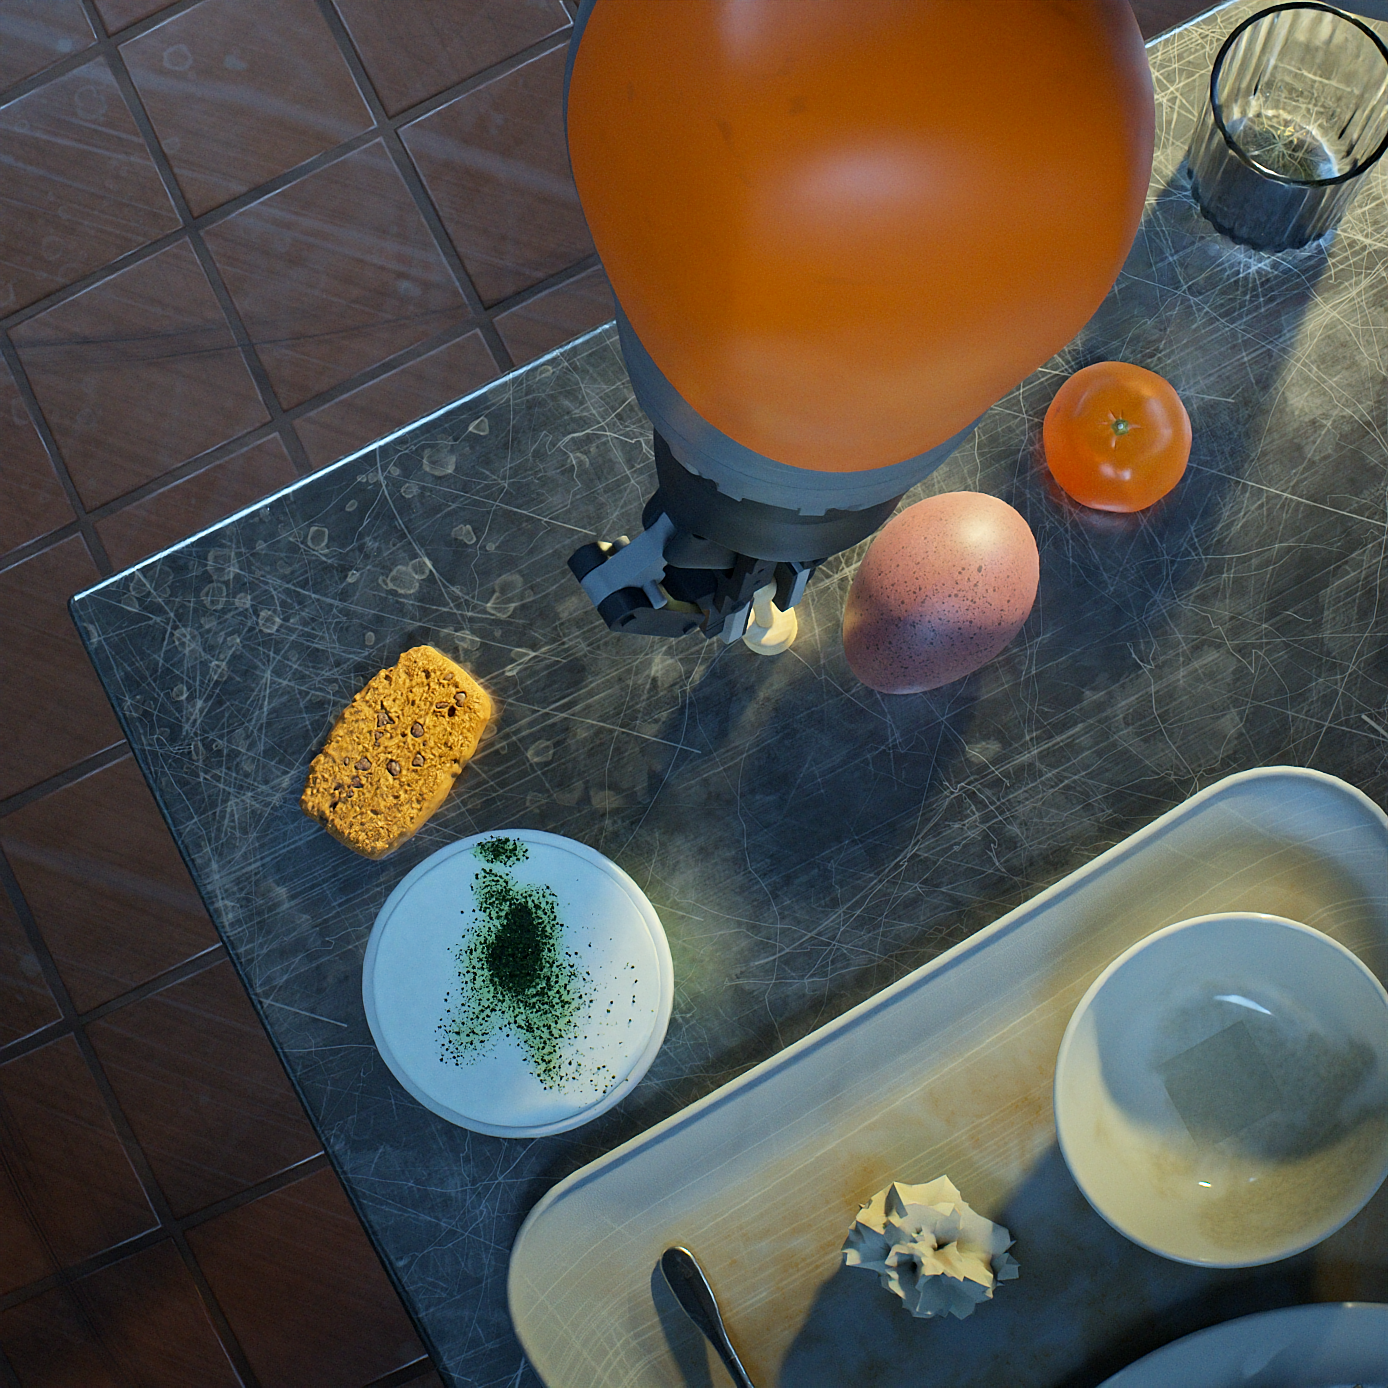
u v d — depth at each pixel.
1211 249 0.983
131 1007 1.813
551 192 1.954
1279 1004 0.890
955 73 0.532
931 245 0.539
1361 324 0.970
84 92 2.008
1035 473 0.965
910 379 0.578
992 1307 0.880
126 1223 1.770
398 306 1.940
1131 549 0.955
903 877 0.929
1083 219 0.547
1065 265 0.554
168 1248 1.762
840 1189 0.897
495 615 0.968
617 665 0.959
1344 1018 0.871
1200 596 0.947
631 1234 0.896
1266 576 0.947
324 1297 1.745
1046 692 0.943
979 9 0.540
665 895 0.934
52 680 1.883
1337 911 0.908
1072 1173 0.848
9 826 1.856
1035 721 0.940
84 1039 1.811
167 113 1.997
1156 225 0.987
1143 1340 0.872
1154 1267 0.879
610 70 0.578
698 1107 0.893
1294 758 0.928
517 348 1.924
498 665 0.963
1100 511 0.959
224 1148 1.780
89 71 2.013
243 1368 1.736
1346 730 0.929
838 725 0.946
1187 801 0.909
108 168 1.989
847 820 0.936
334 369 1.931
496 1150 0.913
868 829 0.935
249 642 0.972
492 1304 0.897
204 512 1.910
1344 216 0.982
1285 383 0.966
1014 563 0.906
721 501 0.727
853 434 0.614
